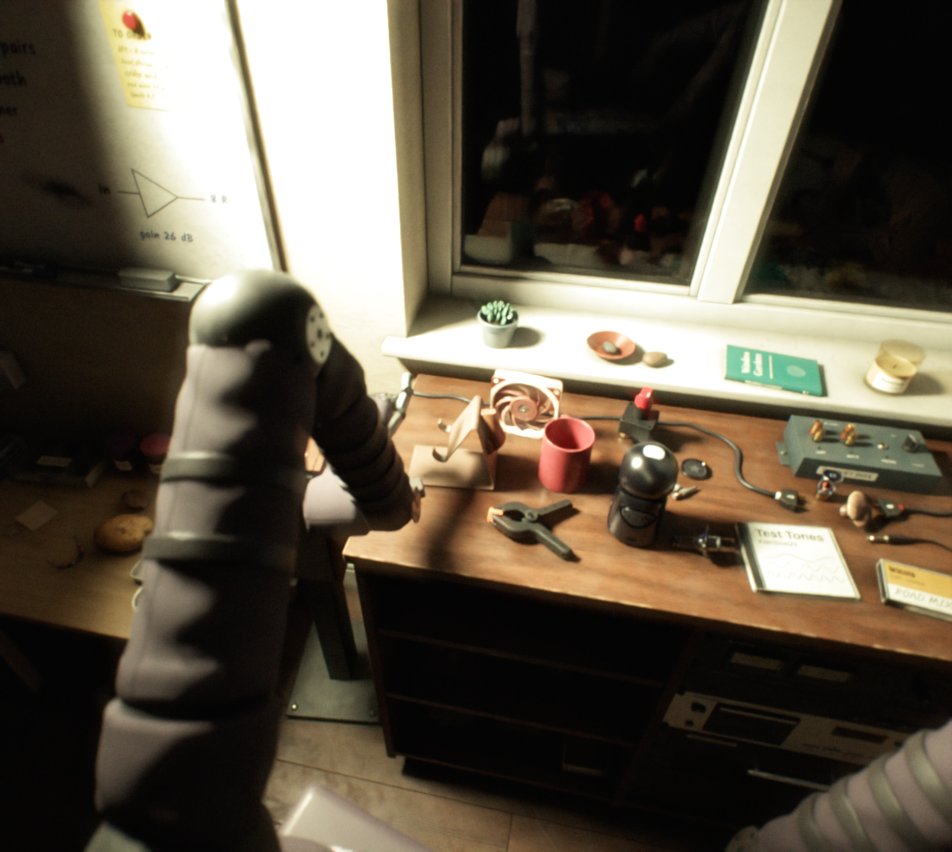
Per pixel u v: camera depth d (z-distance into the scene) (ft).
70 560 4.488
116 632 4.070
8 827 4.679
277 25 3.085
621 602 2.912
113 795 1.135
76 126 3.603
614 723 3.982
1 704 5.361
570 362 3.975
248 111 3.358
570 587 2.965
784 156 3.593
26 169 3.854
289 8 3.026
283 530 1.350
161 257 4.081
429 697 4.099
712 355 4.043
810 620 2.843
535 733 4.778
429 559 3.079
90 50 3.306
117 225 3.988
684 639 3.100
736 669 3.168
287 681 5.528
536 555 3.101
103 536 4.407
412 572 3.089
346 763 5.028
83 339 4.769
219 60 3.209
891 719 3.217
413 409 3.927
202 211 3.800
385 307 4.034
